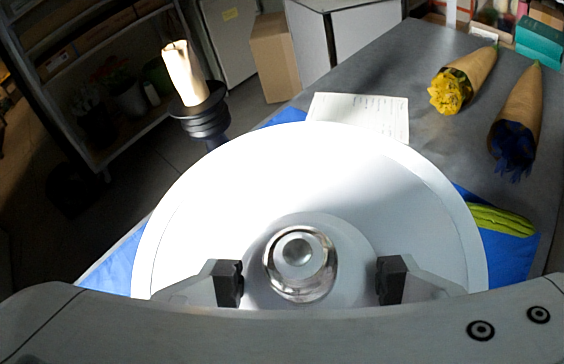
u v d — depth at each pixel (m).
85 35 1.408
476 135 0.515
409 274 0.104
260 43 1.818
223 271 0.116
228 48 2.132
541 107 0.441
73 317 0.067
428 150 0.517
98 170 1.855
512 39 0.862
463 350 0.052
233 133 2.041
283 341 0.065
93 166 1.812
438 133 0.539
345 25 1.073
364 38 1.139
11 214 2.085
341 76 0.725
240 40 2.170
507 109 0.426
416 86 0.647
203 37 1.993
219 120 0.339
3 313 0.056
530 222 0.343
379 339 0.062
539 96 0.450
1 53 1.342
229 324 0.071
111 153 1.902
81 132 2.147
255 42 1.813
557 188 0.388
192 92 0.313
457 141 0.516
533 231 0.338
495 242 0.372
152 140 2.210
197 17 1.860
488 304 0.065
